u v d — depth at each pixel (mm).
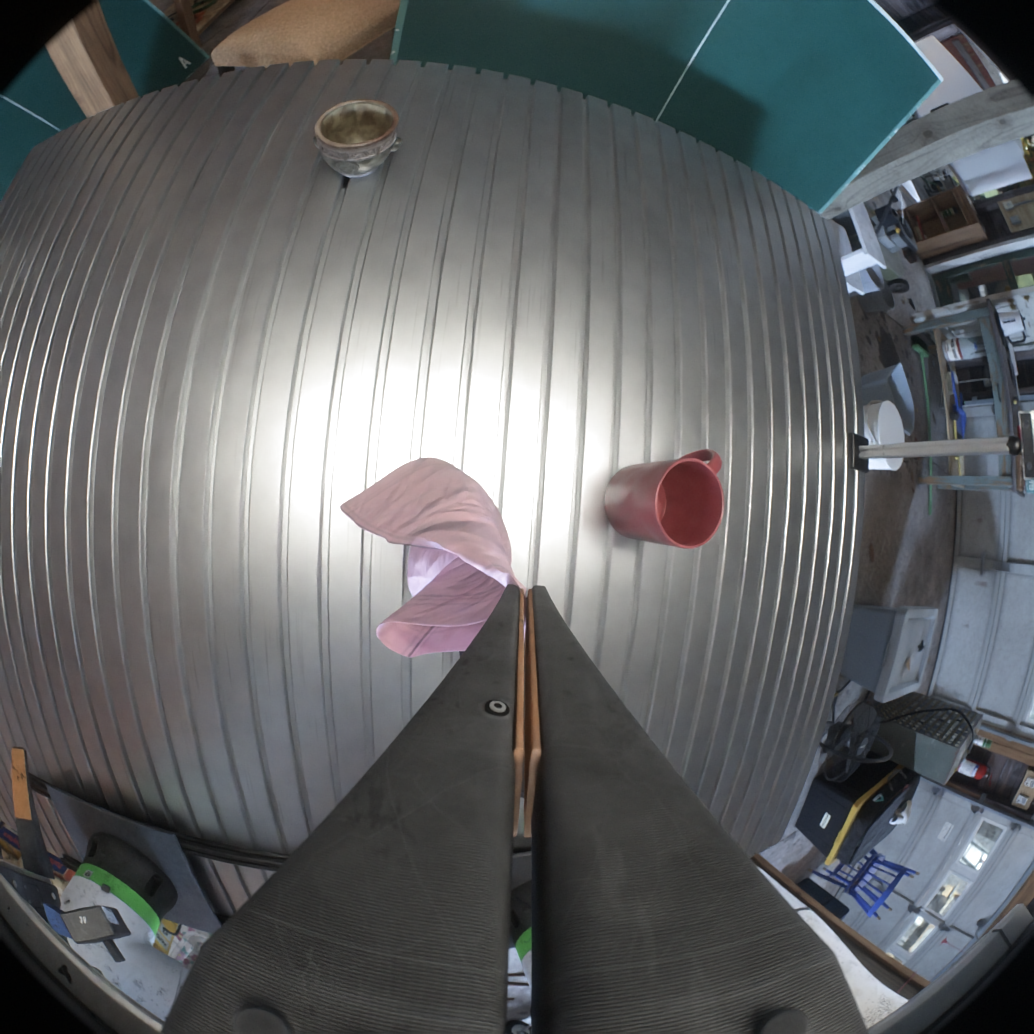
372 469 393
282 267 353
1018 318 1000
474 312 410
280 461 358
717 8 402
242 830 348
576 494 446
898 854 1988
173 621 331
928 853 1655
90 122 194
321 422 366
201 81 259
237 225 322
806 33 372
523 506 421
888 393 1475
